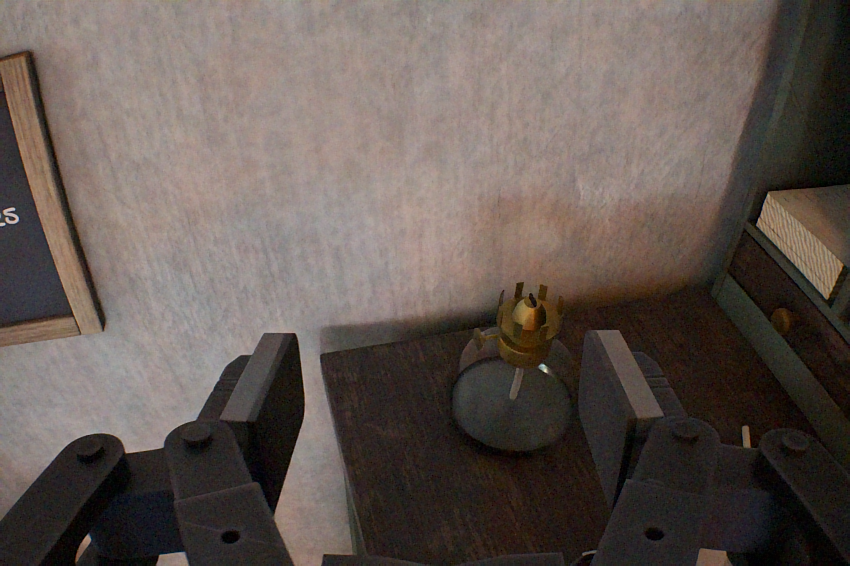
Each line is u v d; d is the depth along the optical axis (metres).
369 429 0.507
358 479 0.470
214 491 0.087
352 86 0.452
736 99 0.556
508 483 0.474
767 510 0.091
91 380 0.551
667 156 0.578
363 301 0.586
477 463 0.487
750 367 0.576
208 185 0.468
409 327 0.624
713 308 0.641
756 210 0.578
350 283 0.569
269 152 0.467
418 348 0.579
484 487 0.470
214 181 0.468
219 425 0.102
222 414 0.107
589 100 0.515
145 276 0.501
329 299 0.574
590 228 0.608
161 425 0.615
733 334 0.611
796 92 0.496
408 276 0.583
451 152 0.513
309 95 0.447
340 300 0.578
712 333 0.611
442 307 0.619
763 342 0.580
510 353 0.458
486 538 0.437
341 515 0.811
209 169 0.460
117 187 0.444
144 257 0.489
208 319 0.548
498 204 0.559
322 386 0.643
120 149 0.426
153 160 0.440
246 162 0.466
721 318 0.629
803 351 0.524
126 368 0.555
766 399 0.545
